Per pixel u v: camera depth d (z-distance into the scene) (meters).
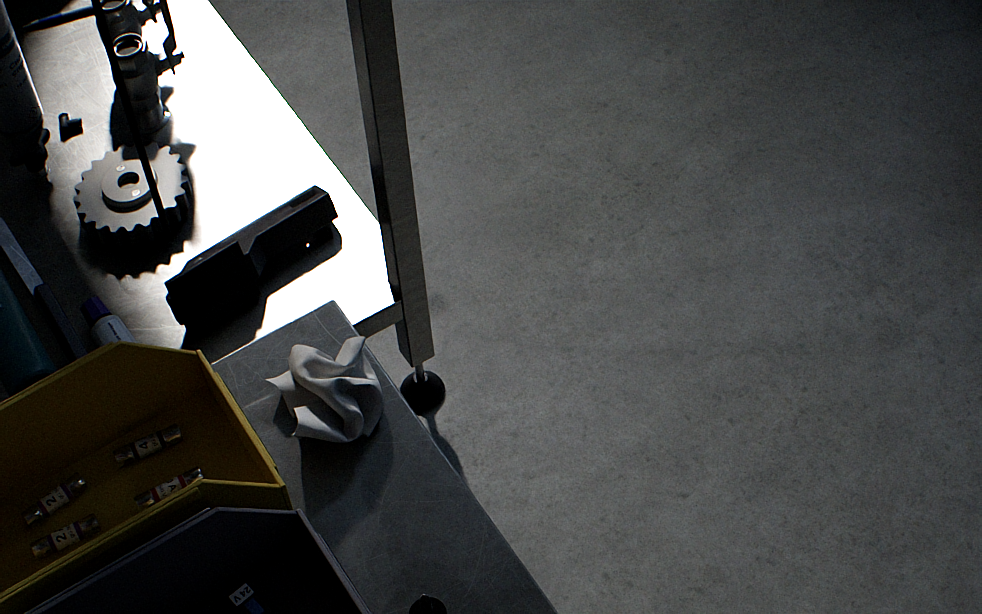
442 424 1.713
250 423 0.817
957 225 1.850
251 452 0.793
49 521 0.785
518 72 1.968
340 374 0.806
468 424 1.713
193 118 1.670
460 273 1.811
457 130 1.920
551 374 1.743
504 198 1.865
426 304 1.579
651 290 1.799
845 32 2.010
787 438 1.704
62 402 0.758
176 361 0.788
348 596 0.734
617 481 1.678
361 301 1.546
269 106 1.676
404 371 1.746
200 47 1.725
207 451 0.804
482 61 1.979
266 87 1.691
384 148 1.350
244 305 1.545
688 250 1.827
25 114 1.635
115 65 1.052
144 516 0.706
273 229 1.541
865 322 1.779
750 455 1.694
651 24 2.012
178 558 0.716
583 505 1.664
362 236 1.585
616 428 1.710
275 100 1.681
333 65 1.978
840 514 1.659
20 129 1.648
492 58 1.981
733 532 1.649
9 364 1.452
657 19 2.017
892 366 1.750
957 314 1.786
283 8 2.034
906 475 1.682
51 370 1.458
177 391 0.808
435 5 2.032
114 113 1.677
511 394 1.731
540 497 1.669
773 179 1.881
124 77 1.579
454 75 1.966
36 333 1.532
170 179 1.583
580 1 2.034
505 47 1.991
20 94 1.609
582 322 1.777
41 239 1.591
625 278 1.807
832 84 1.961
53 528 0.783
